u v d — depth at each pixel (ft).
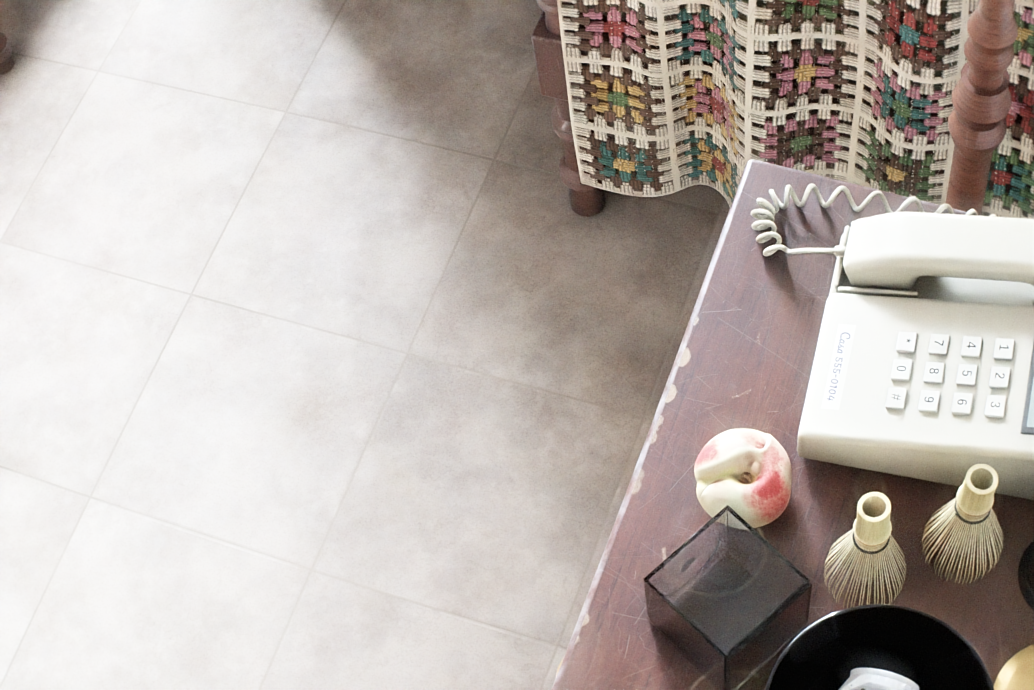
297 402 7.234
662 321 7.233
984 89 4.823
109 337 7.492
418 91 7.955
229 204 7.764
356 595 6.787
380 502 6.971
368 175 7.755
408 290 7.439
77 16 8.441
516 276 7.415
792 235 4.487
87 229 7.789
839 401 4.076
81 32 8.384
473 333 7.302
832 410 4.071
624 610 4.043
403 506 6.952
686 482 4.184
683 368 4.335
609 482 6.906
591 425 7.036
